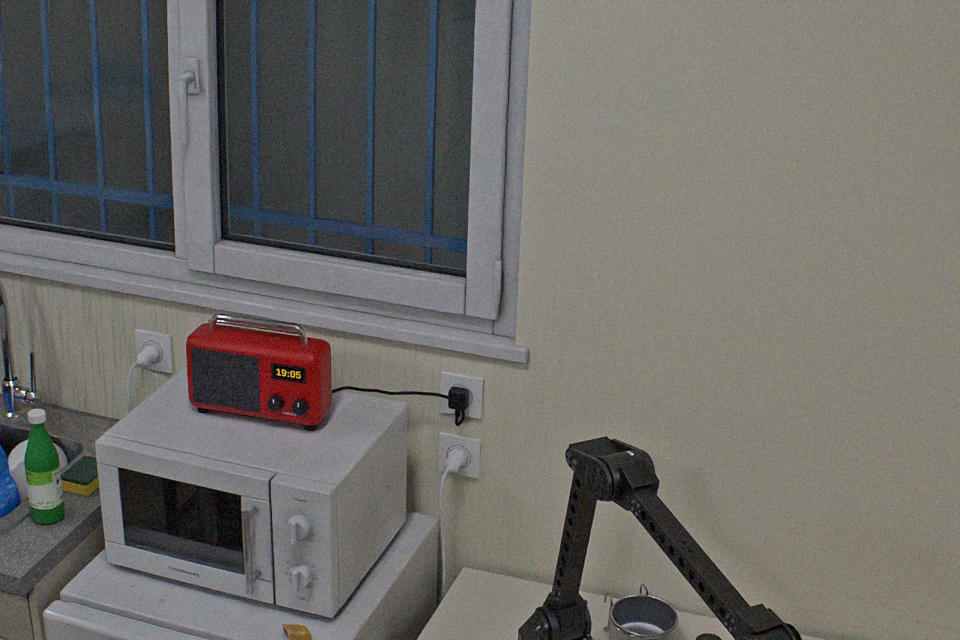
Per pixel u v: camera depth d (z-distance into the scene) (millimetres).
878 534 2646
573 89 2501
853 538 2665
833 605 2731
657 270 2582
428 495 2912
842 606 2726
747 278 2537
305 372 2553
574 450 2247
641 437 2718
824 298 2507
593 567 2860
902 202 2401
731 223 2507
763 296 2540
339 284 2793
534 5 2464
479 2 2495
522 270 2662
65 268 2971
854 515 2646
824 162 2416
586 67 2479
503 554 2912
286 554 2504
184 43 2696
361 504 2577
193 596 2591
